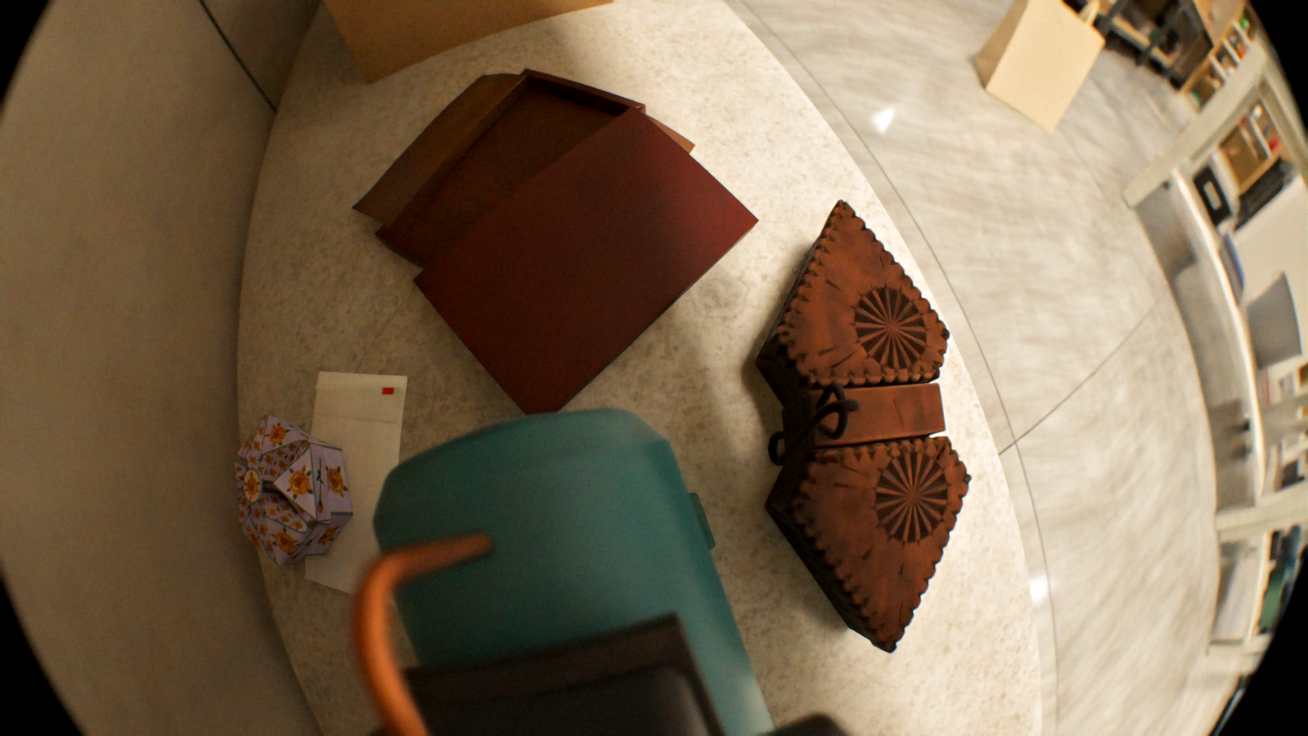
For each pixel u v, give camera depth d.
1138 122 0.844
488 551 0.132
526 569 0.133
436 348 0.347
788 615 0.284
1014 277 0.560
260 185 0.414
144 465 0.183
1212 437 0.445
